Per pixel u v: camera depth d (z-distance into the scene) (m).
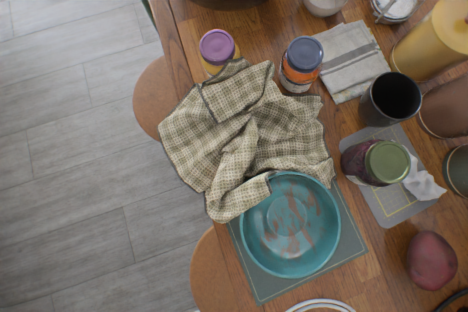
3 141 1.332
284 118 0.431
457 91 0.357
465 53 0.344
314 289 0.397
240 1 0.403
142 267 1.221
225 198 0.370
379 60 0.473
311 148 0.432
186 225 1.264
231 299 0.625
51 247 1.231
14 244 1.230
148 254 1.233
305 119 0.399
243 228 0.357
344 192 0.428
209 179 0.406
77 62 1.431
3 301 1.173
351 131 0.450
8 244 1.229
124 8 1.506
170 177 1.311
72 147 1.333
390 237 0.415
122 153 1.331
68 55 1.439
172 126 0.424
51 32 1.466
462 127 0.371
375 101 0.450
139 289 1.201
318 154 0.425
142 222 1.263
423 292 0.398
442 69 0.399
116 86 1.406
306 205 0.409
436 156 0.443
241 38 0.483
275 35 0.486
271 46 0.481
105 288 1.199
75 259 1.222
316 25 0.492
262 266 0.342
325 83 0.459
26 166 1.308
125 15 1.497
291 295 0.394
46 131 1.348
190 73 0.468
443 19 0.351
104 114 1.372
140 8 1.508
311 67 0.363
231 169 0.366
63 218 1.260
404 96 0.395
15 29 1.466
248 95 0.406
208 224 1.267
